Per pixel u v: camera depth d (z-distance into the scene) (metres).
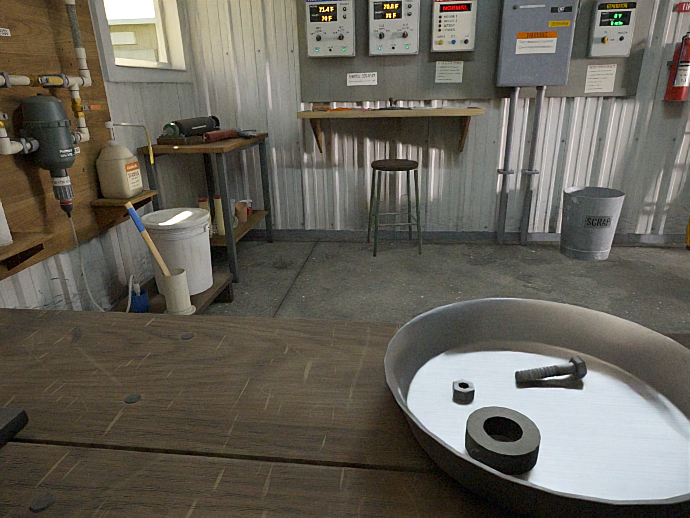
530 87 2.985
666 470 0.234
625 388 0.297
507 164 3.082
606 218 2.829
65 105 1.984
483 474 0.207
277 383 0.318
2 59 1.671
